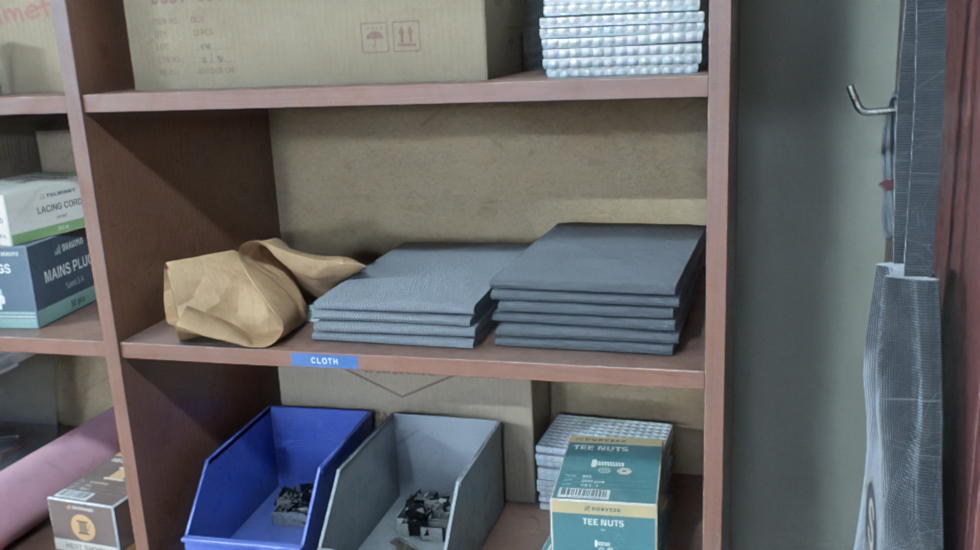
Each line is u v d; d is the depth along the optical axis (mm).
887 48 1155
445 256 1186
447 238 1343
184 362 1179
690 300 1060
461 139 1300
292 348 1009
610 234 1144
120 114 1049
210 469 1167
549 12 883
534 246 1104
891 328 733
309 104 923
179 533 1178
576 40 888
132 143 1070
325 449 1318
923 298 719
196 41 994
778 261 1255
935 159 715
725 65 810
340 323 1012
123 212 1058
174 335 1072
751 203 1245
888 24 1148
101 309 1047
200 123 1200
